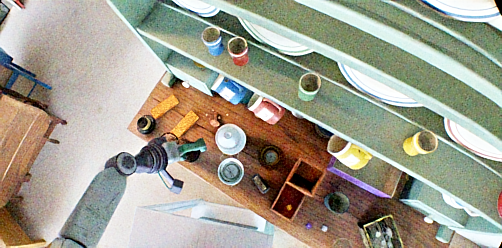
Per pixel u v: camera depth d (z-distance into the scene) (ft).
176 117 3.145
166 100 3.168
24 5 8.312
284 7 1.051
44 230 5.897
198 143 2.007
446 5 0.920
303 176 2.401
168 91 3.251
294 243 5.241
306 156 2.846
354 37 0.980
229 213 5.074
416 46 0.718
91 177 6.122
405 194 2.507
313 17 1.023
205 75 2.806
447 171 1.641
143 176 5.978
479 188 1.578
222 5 1.118
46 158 6.416
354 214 2.632
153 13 2.268
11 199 5.731
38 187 6.226
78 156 6.313
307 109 1.871
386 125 1.776
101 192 1.258
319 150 2.848
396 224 2.552
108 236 5.694
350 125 1.806
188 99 3.190
